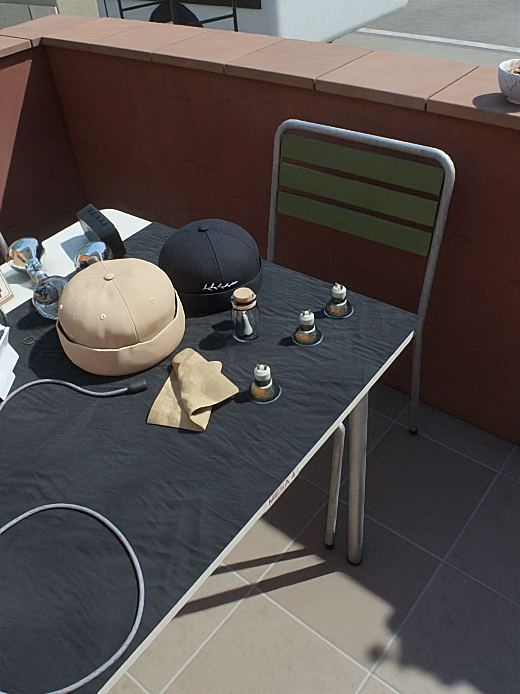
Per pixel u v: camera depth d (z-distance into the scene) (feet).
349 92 4.628
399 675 4.143
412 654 4.245
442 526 5.014
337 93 4.703
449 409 5.916
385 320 3.288
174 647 4.415
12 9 8.307
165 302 3.066
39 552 2.353
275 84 5.124
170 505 2.481
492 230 4.557
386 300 5.672
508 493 5.203
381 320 3.290
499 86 4.093
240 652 4.354
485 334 5.136
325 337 3.217
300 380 2.984
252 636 4.438
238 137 5.753
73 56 6.702
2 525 2.461
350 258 5.678
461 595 4.547
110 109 6.800
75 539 2.388
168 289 3.130
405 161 4.280
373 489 5.352
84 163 7.780
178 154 6.464
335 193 4.737
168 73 5.882
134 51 5.923
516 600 4.477
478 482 5.316
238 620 4.540
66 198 7.998
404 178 4.332
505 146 4.134
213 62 5.351
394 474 5.457
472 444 5.643
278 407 2.857
